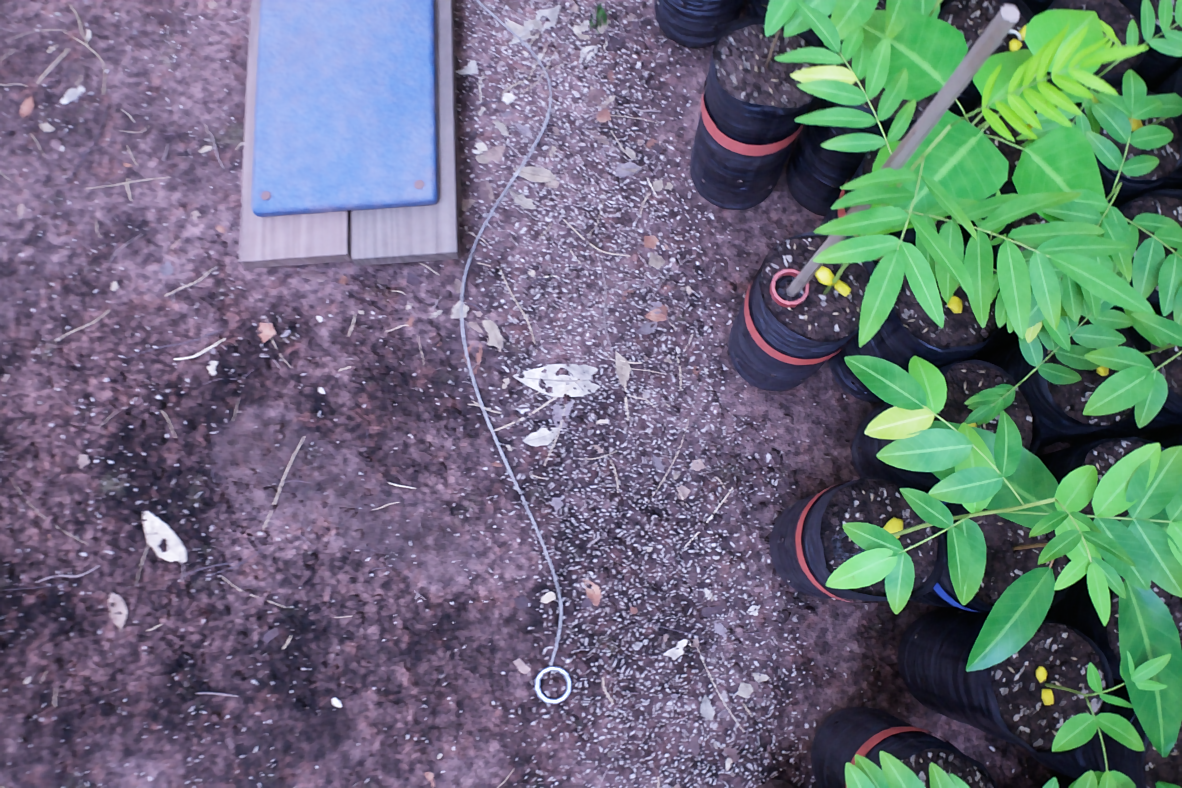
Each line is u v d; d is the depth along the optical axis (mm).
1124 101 525
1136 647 445
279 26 790
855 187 413
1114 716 463
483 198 811
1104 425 586
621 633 724
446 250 758
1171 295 504
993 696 539
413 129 766
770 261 612
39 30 855
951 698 604
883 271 377
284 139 765
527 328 783
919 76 527
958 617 647
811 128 706
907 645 693
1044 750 540
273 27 790
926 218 455
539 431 762
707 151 726
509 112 830
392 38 786
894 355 633
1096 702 542
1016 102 376
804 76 449
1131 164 523
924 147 488
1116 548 341
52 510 751
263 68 781
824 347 609
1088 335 510
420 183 754
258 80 779
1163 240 515
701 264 793
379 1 795
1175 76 650
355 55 783
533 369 774
